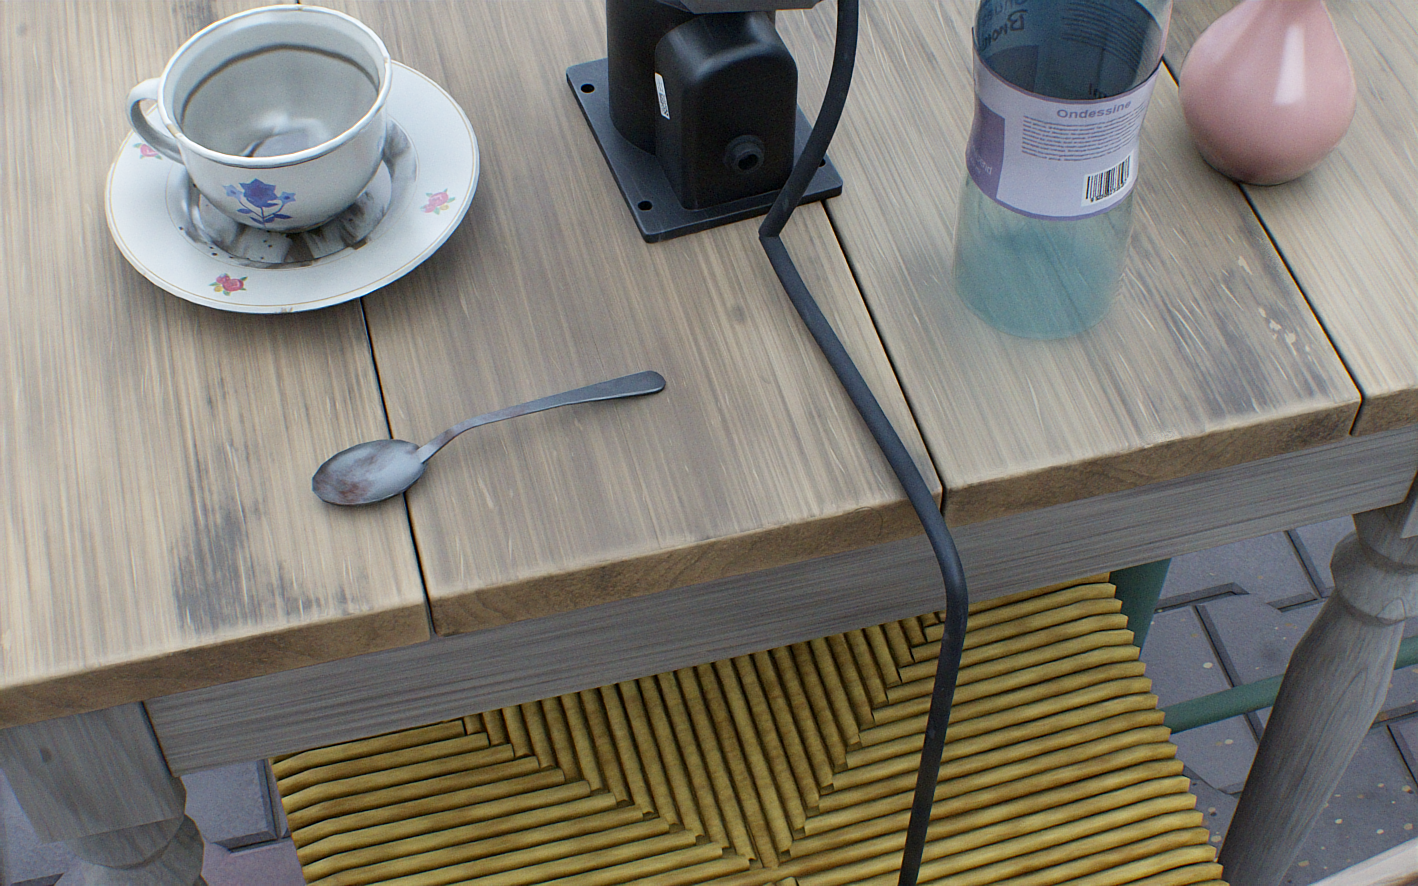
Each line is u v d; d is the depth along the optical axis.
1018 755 1.004
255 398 0.747
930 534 0.713
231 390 0.749
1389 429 0.778
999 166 0.715
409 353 0.761
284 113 0.806
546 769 1.000
